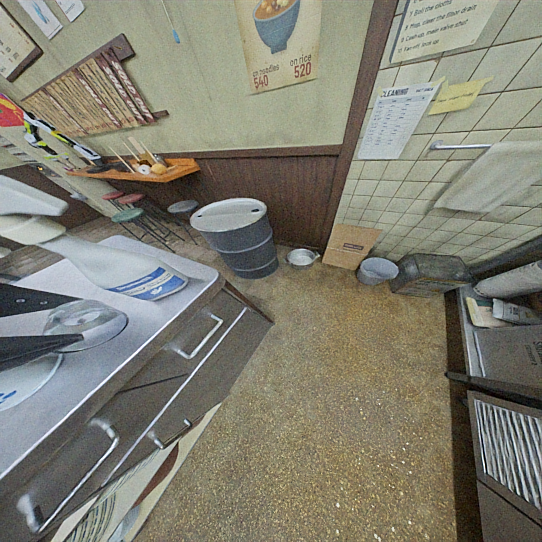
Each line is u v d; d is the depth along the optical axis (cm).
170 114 90.7
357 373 82.6
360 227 101.5
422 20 39.7
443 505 54.3
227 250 95.2
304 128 69.9
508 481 45.2
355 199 88.9
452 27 39.0
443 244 90.3
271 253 117.3
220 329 41.0
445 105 49.2
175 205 140.1
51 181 226.9
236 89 67.9
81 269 16.8
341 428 69.6
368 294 114.1
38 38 84.2
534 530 37.9
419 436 65.5
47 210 12.3
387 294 112.4
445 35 40.1
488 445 52.8
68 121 131.5
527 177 51.3
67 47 82.0
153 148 120.8
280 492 59.9
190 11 54.4
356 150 69.0
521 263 81.5
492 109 46.7
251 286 131.9
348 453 64.5
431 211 77.8
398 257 113.5
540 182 55.1
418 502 55.2
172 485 63.9
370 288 117.4
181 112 86.9
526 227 67.7
